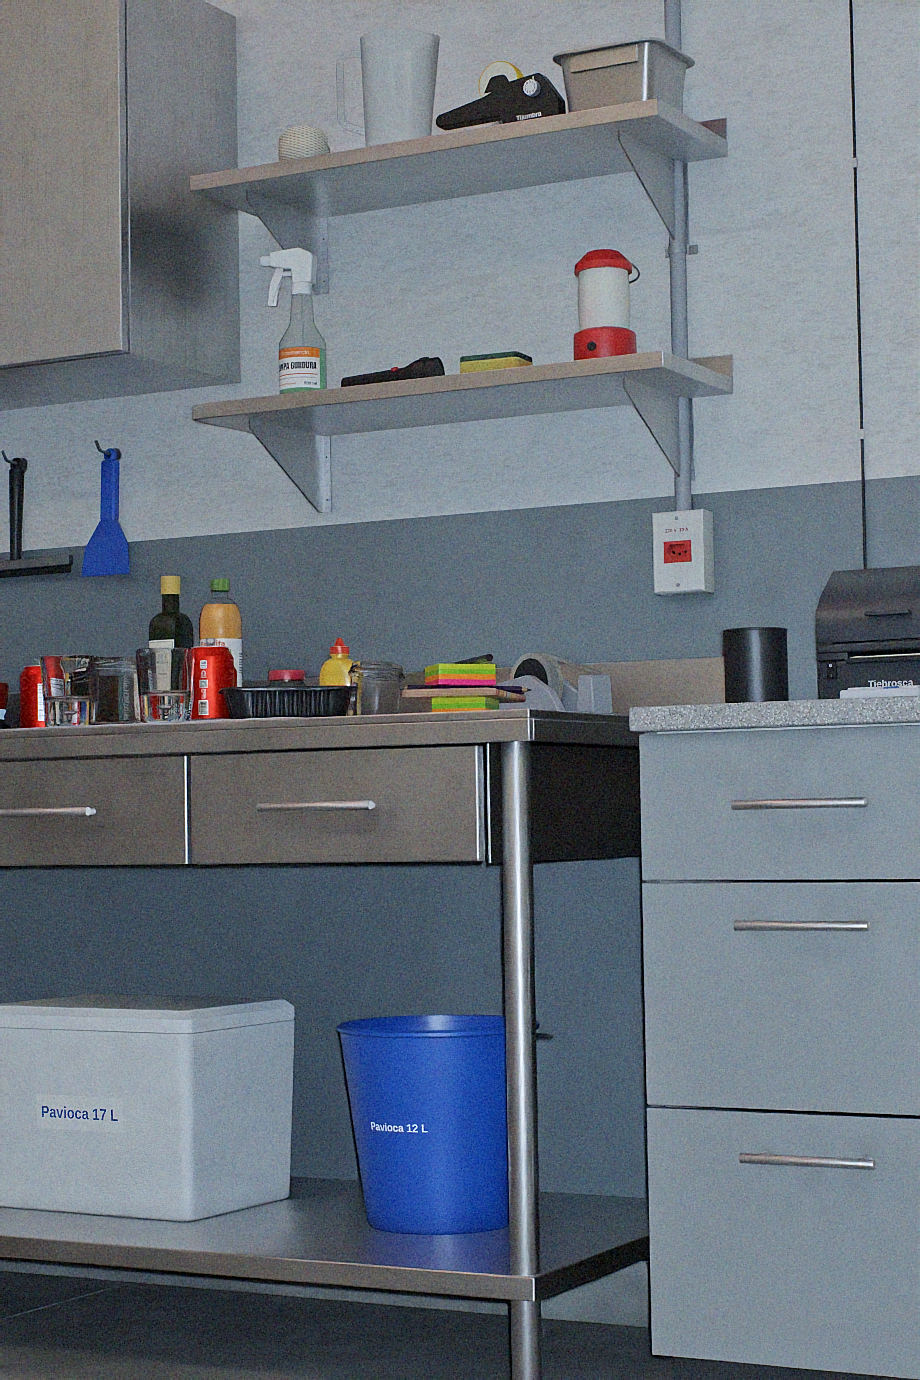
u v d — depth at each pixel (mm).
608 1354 3566
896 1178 2940
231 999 3791
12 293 3985
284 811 3208
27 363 3973
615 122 3568
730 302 3754
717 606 3744
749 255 3742
